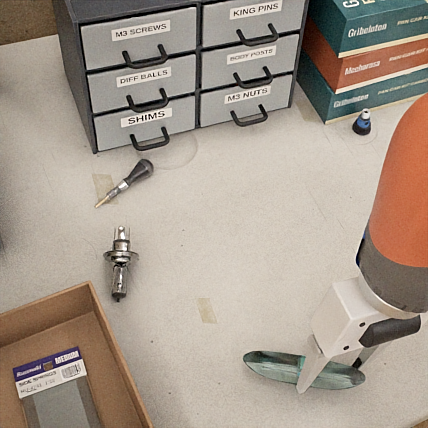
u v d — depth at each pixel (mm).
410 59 1051
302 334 864
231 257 915
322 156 1041
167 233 923
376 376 845
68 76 1028
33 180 942
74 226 909
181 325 848
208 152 1014
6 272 856
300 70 1103
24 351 797
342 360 851
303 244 943
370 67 1017
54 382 776
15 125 993
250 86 962
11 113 1005
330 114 1063
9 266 862
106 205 935
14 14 1140
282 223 959
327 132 1071
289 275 912
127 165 980
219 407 795
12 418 751
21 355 794
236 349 840
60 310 800
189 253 910
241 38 903
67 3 816
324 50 1015
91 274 871
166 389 799
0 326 763
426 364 864
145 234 917
